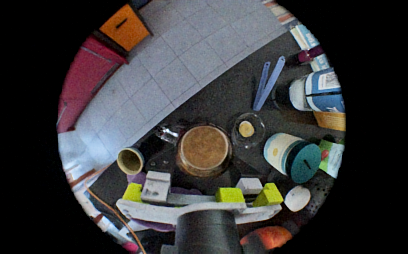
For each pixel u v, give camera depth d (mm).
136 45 1033
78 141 1183
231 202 86
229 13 981
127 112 1131
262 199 103
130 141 1173
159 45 1037
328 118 185
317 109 163
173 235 249
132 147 177
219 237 61
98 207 266
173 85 1095
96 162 1217
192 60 1061
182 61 1062
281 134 211
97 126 1153
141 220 203
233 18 990
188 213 79
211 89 219
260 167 241
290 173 150
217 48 1042
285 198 216
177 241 65
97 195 258
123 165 182
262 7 954
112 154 1199
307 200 188
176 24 1006
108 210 265
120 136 1167
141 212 83
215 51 1047
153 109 1127
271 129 229
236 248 57
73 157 1219
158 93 1105
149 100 1114
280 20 967
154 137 232
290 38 200
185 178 244
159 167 109
